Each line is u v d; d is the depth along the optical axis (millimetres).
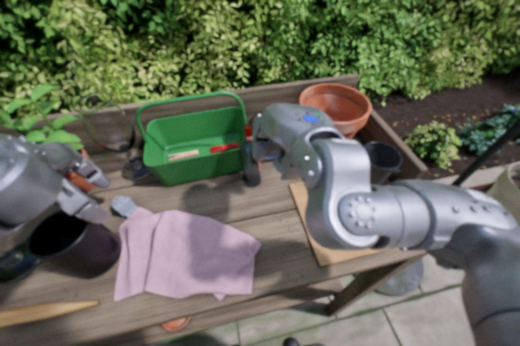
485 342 139
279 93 561
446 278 1139
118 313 350
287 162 293
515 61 2185
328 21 1600
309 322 1030
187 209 467
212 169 492
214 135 597
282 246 413
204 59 1707
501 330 134
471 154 1616
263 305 872
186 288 361
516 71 2380
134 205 462
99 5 1318
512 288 145
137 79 1549
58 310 338
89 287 374
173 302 358
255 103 567
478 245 198
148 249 412
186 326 832
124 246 416
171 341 994
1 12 1159
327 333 1002
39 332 336
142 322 342
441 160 1495
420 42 1851
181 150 575
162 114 533
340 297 843
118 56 1293
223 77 1639
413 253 401
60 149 303
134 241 413
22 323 333
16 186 188
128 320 344
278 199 479
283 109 274
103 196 492
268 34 1487
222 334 1007
